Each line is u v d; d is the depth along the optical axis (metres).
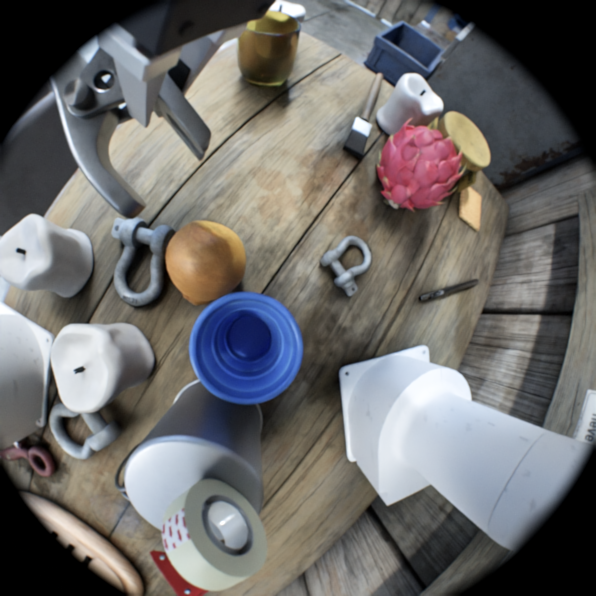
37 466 0.149
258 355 0.216
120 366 0.140
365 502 0.241
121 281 0.184
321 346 0.232
